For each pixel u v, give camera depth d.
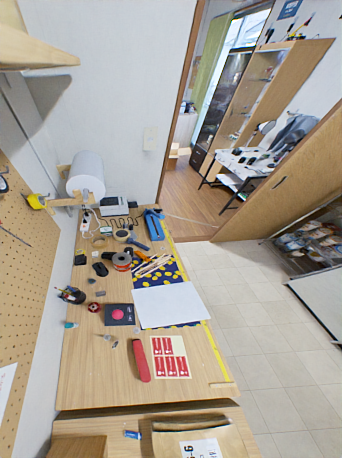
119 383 0.522
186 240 1.914
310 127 1.480
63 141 0.778
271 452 0.869
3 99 0.438
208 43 2.663
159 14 0.473
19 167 0.473
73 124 0.715
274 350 1.168
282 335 1.227
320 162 0.941
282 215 1.436
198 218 2.171
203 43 2.866
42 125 0.689
